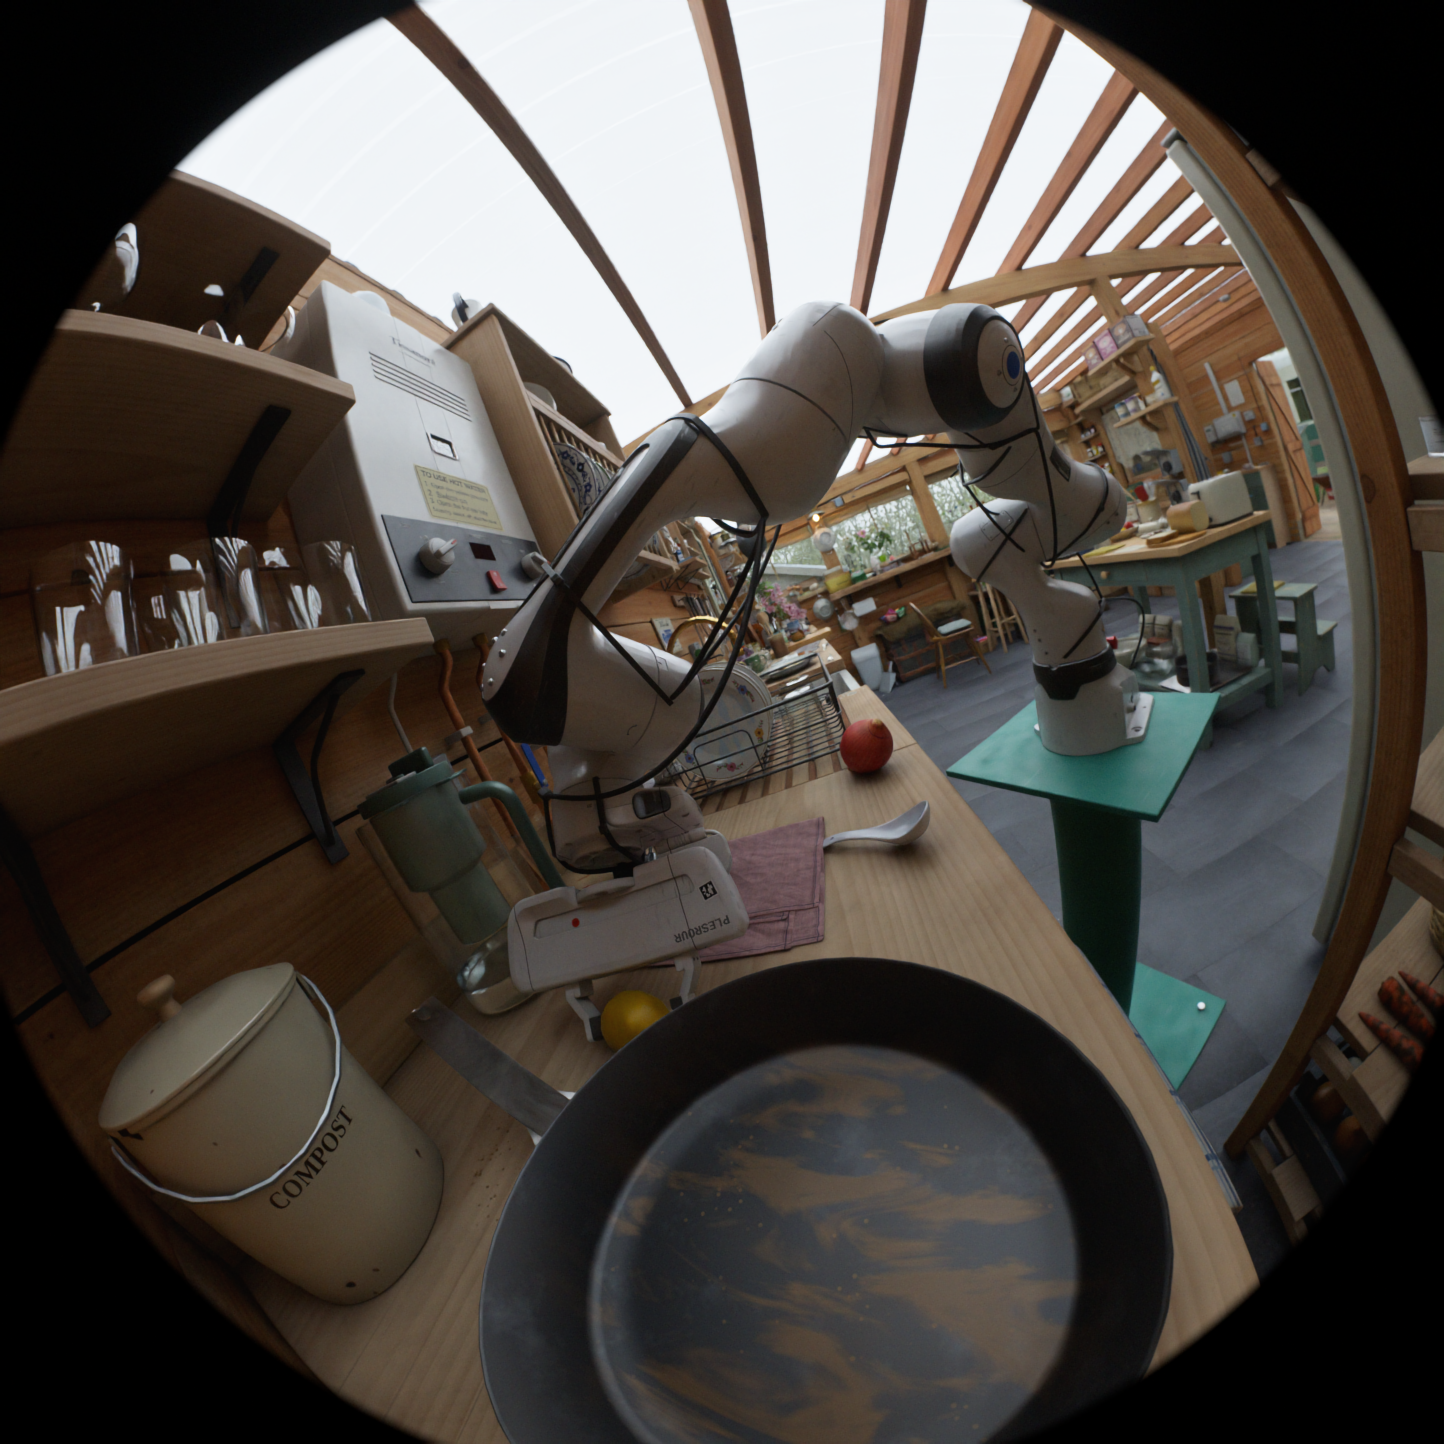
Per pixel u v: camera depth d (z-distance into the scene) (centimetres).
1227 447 261.6
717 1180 15.1
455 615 45.0
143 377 9.9
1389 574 10.0
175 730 15.6
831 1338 6.8
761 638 388.0
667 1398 5.0
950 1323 5.9
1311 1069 18.4
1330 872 39.1
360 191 33.0
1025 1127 11.8
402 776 34.2
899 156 59.0
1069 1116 9.9
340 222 36.4
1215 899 73.4
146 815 18.0
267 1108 10.3
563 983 27.7
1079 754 50.2
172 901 18.1
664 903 29.3
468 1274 10.8
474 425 56.4
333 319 30.1
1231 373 206.9
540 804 63.6
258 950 23.8
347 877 35.0
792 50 30.1
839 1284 8.9
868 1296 8.0
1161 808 33.9
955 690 329.7
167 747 16.3
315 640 22.3
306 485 35.3
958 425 27.3
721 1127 18.1
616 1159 16.4
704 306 118.8
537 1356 5.7
